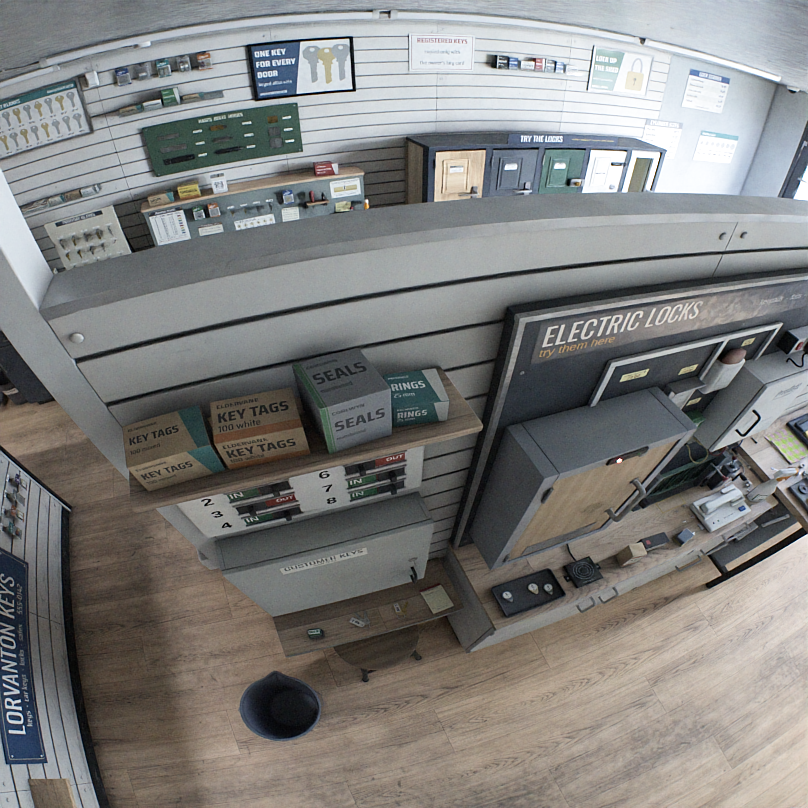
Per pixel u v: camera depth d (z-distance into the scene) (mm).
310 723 1654
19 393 3037
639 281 749
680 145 3342
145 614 2052
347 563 1130
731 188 3911
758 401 1051
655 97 2880
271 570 1032
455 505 1285
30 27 464
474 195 2907
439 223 570
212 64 2063
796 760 1295
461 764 1551
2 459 1930
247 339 614
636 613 2000
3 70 982
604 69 2606
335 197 2902
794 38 472
